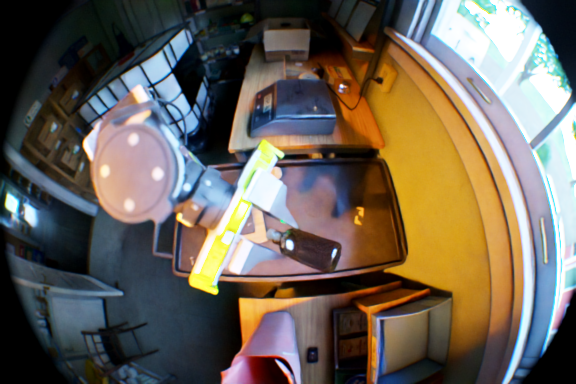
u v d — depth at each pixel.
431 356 0.291
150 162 0.081
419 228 0.550
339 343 0.498
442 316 0.319
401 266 0.652
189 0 0.925
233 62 2.133
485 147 0.219
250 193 0.186
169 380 0.703
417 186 0.561
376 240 0.587
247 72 0.967
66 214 1.362
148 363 0.805
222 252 0.176
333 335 0.526
